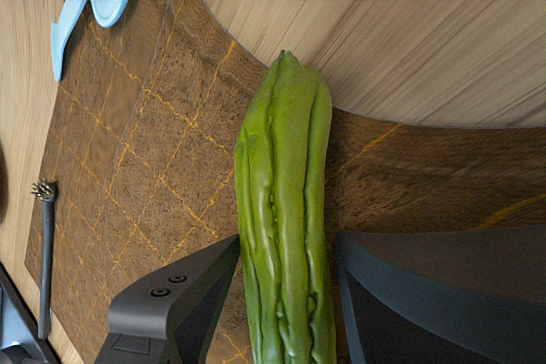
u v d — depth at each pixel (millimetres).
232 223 150
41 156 285
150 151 177
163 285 89
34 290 411
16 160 331
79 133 223
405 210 102
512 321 53
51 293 358
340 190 109
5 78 293
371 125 103
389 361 79
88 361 336
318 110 95
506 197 96
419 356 78
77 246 277
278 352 113
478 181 97
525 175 95
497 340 54
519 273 59
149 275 98
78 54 196
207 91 136
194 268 97
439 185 99
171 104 153
